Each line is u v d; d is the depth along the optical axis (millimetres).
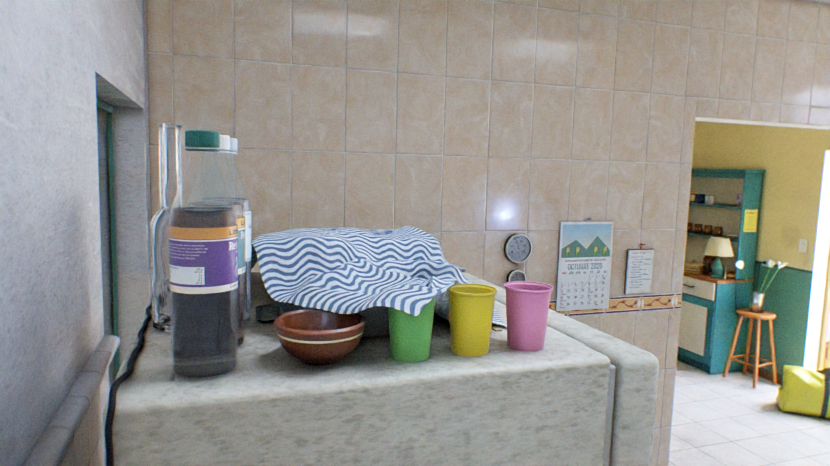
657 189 2718
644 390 705
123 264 1951
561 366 662
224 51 2036
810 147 4904
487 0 2338
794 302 5054
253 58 2071
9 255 629
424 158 2323
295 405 564
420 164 2320
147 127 1983
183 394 542
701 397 4827
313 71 2144
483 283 1120
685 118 2726
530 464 662
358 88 2205
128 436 517
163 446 528
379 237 977
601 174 2607
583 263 2619
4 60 620
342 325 681
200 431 537
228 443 547
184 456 535
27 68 699
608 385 687
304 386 571
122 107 1898
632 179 2665
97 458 1052
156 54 1967
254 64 2073
